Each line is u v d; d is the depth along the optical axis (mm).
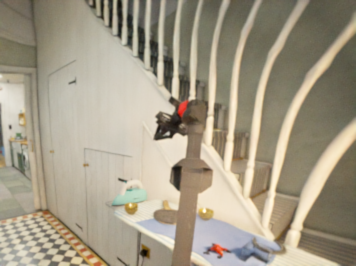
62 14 1920
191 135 601
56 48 2152
